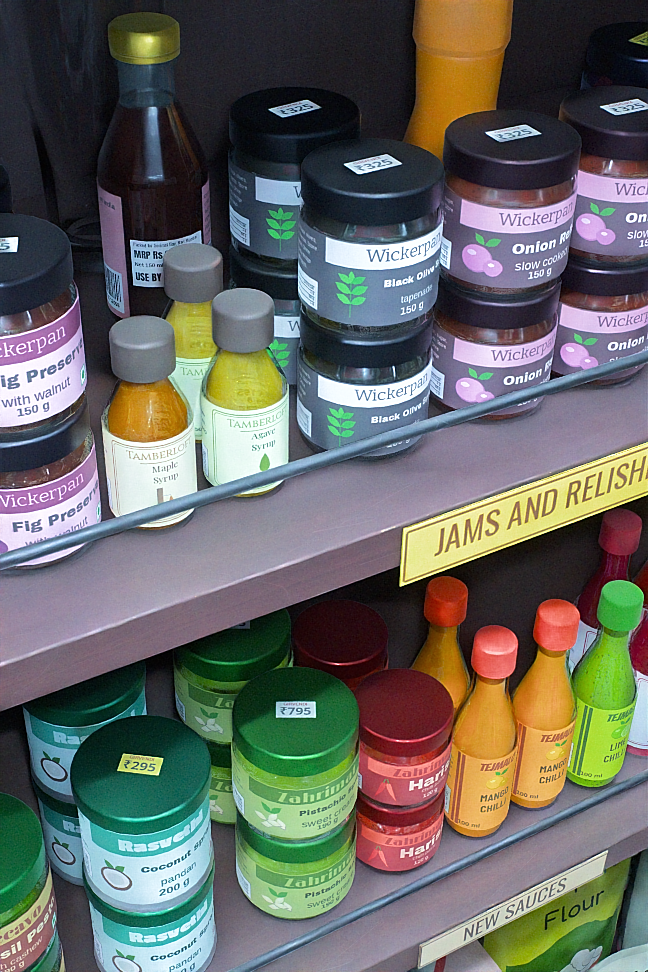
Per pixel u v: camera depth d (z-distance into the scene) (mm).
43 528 542
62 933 803
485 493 610
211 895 766
